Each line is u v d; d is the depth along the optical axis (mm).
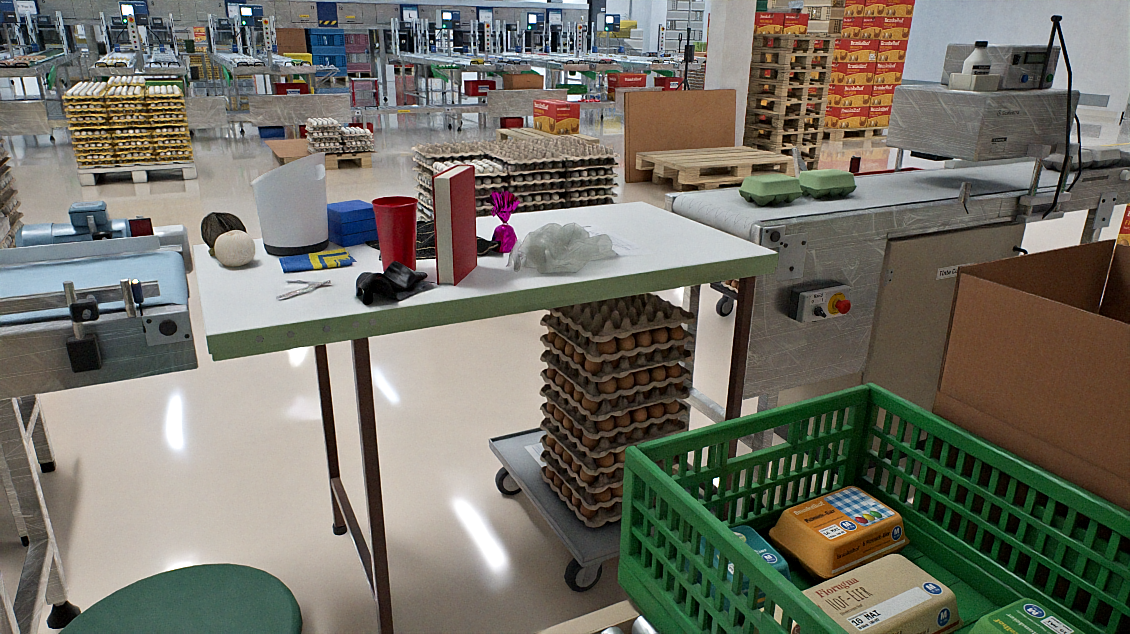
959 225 2203
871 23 9765
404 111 9825
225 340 1252
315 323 1311
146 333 1268
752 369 2011
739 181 6400
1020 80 2255
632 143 6871
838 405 1004
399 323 1381
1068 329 798
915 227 2125
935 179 2489
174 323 1275
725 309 3724
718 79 7236
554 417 1959
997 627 772
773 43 7902
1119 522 765
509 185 3624
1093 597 803
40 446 2334
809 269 1985
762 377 2039
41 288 1376
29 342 1200
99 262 1529
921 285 2212
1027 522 855
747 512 995
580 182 3745
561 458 1991
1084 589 809
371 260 1640
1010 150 2224
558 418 1948
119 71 8569
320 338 1326
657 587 852
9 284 1394
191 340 1310
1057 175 2597
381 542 1538
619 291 1583
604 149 3746
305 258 1605
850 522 934
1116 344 758
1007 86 2245
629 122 6807
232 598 1080
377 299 1408
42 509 1678
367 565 1711
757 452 971
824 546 897
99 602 1068
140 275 1455
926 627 797
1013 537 876
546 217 2035
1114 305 1055
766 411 955
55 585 1742
